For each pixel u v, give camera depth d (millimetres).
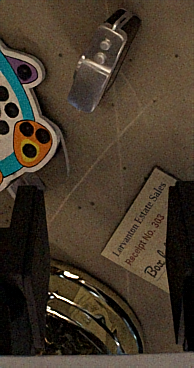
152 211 351
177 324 146
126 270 389
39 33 311
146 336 421
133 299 402
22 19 310
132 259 379
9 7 308
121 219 365
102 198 361
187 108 306
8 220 402
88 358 94
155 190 341
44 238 163
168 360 92
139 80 307
